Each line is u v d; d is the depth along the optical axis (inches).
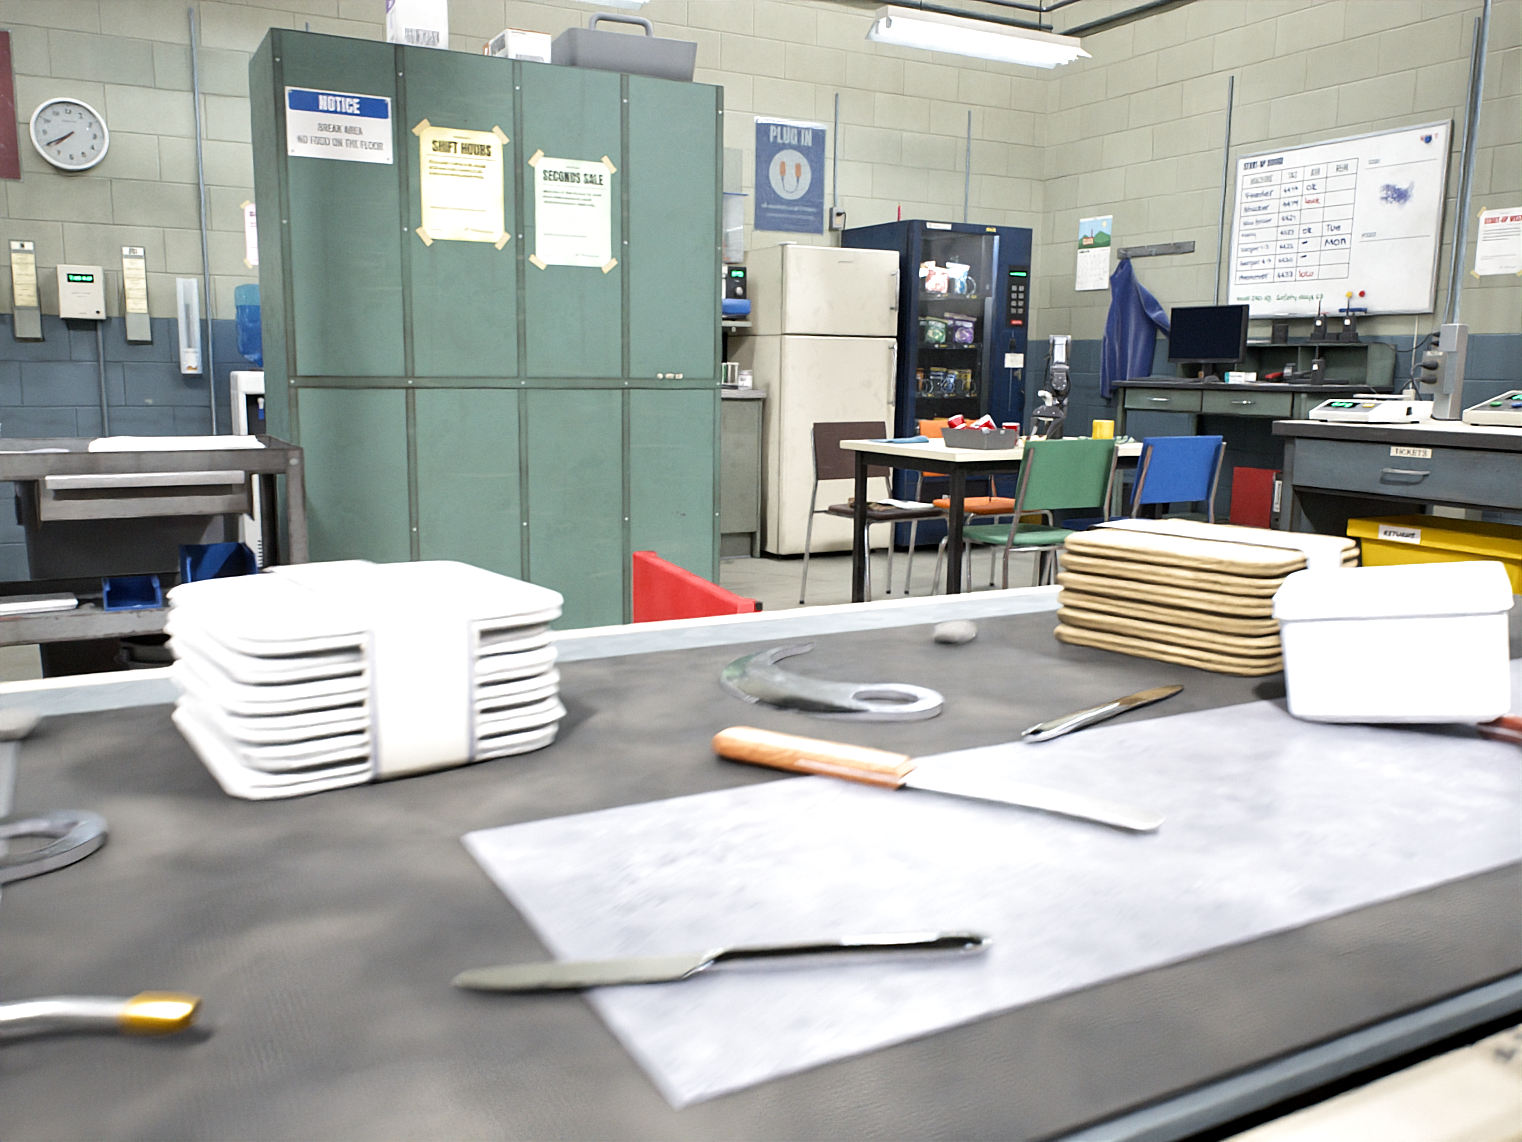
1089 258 304.96
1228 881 19.49
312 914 18.07
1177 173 279.62
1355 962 17.03
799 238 287.33
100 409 225.59
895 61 292.52
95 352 223.93
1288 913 18.37
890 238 272.60
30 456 96.37
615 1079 14.02
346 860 20.02
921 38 246.72
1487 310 220.47
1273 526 247.35
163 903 18.37
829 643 36.00
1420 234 229.72
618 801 22.85
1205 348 259.39
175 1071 14.07
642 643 36.48
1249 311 264.00
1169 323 279.08
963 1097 13.76
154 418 229.91
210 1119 13.20
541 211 133.36
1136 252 291.46
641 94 136.74
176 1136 12.90
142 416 228.94
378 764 23.43
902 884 19.20
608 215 136.92
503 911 18.24
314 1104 13.48
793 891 18.90
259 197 132.86
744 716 28.45
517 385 134.75
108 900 18.45
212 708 23.96
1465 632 26.37
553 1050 14.59
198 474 101.05
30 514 116.89
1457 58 222.43
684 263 141.99
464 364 131.88
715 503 148.18
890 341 268.55
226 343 233.79
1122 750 26.08
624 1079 14.02
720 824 21.60
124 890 18.80
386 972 16.39
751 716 28.46
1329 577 31.37
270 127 122.80
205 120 226.85
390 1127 13.09
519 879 19.20
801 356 258.79
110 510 99.49
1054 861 20.18
